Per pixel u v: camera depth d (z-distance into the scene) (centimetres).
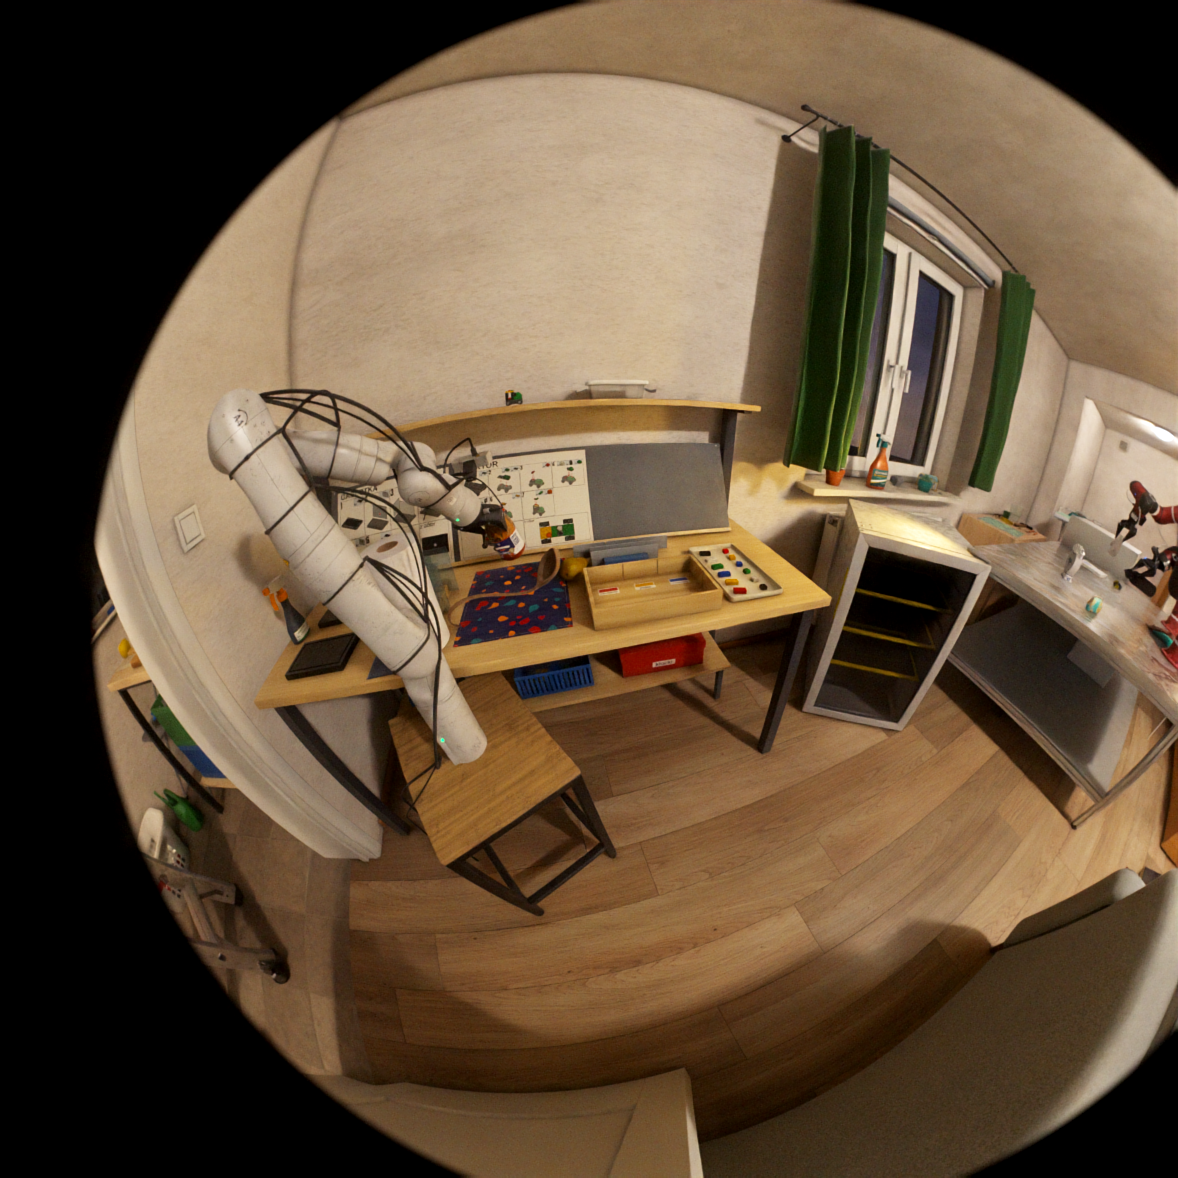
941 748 132.9
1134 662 70.8
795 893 84.9
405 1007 29.5
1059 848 81.5
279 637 49.6
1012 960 38.1
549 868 83.9
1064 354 172.6
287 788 39.6
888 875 87.9
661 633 72.4
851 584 112.1
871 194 57.3
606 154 45.2
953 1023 29.4
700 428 116.5
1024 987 25.3
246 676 34.4
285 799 39.1
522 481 93.0
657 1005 53.9
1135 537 300.0
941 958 60.0
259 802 34.7
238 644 32.9
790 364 114.0
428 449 42.1
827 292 83.1
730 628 177.8
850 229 64.8
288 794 40.3
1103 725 108.3
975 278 108.8
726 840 100.0
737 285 89.6
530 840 90.2
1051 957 27.4
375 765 85.7
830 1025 48.2
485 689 73.2
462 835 44.1
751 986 60.3
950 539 110.8
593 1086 29.1
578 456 99.0
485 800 50.9
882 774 122.9
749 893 85.0
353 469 29.9
